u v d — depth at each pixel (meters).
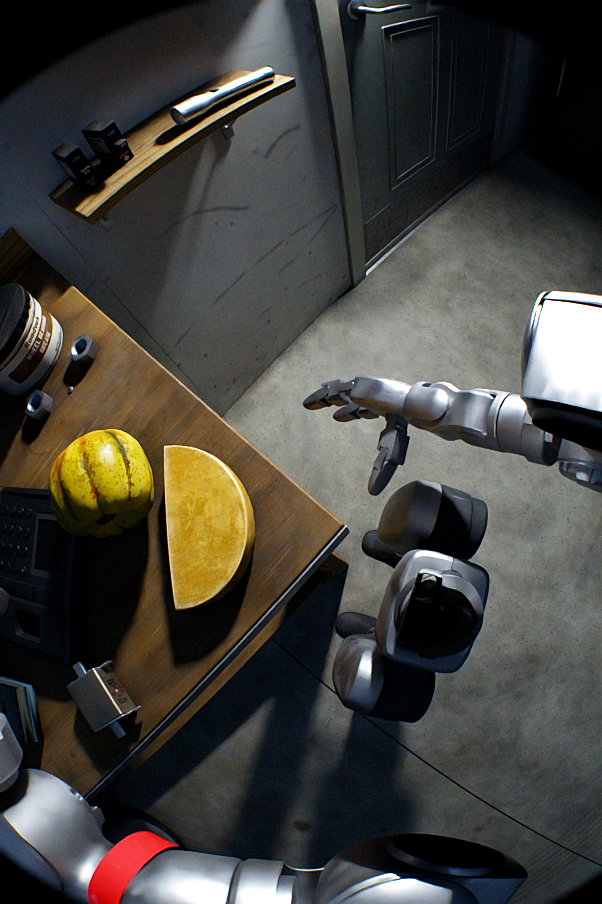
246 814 1.090
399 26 0.594
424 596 0.432
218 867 0.133
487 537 1.207
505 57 0.899
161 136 0.456
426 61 0.757
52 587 0.362
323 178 0.926
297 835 1.054
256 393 1.395
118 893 0.106
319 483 1.304
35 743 0.350
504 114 1.215
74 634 0.361
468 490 1.244
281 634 1.220
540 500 1.208
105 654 0.366
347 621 1.183
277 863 0.143
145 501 0.346
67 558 0.367
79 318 0.460
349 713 1.142
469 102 1.040
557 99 1.084
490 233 1.440
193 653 0.357
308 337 1.418
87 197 0.442
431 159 1.190
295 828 1.062
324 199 0.995
